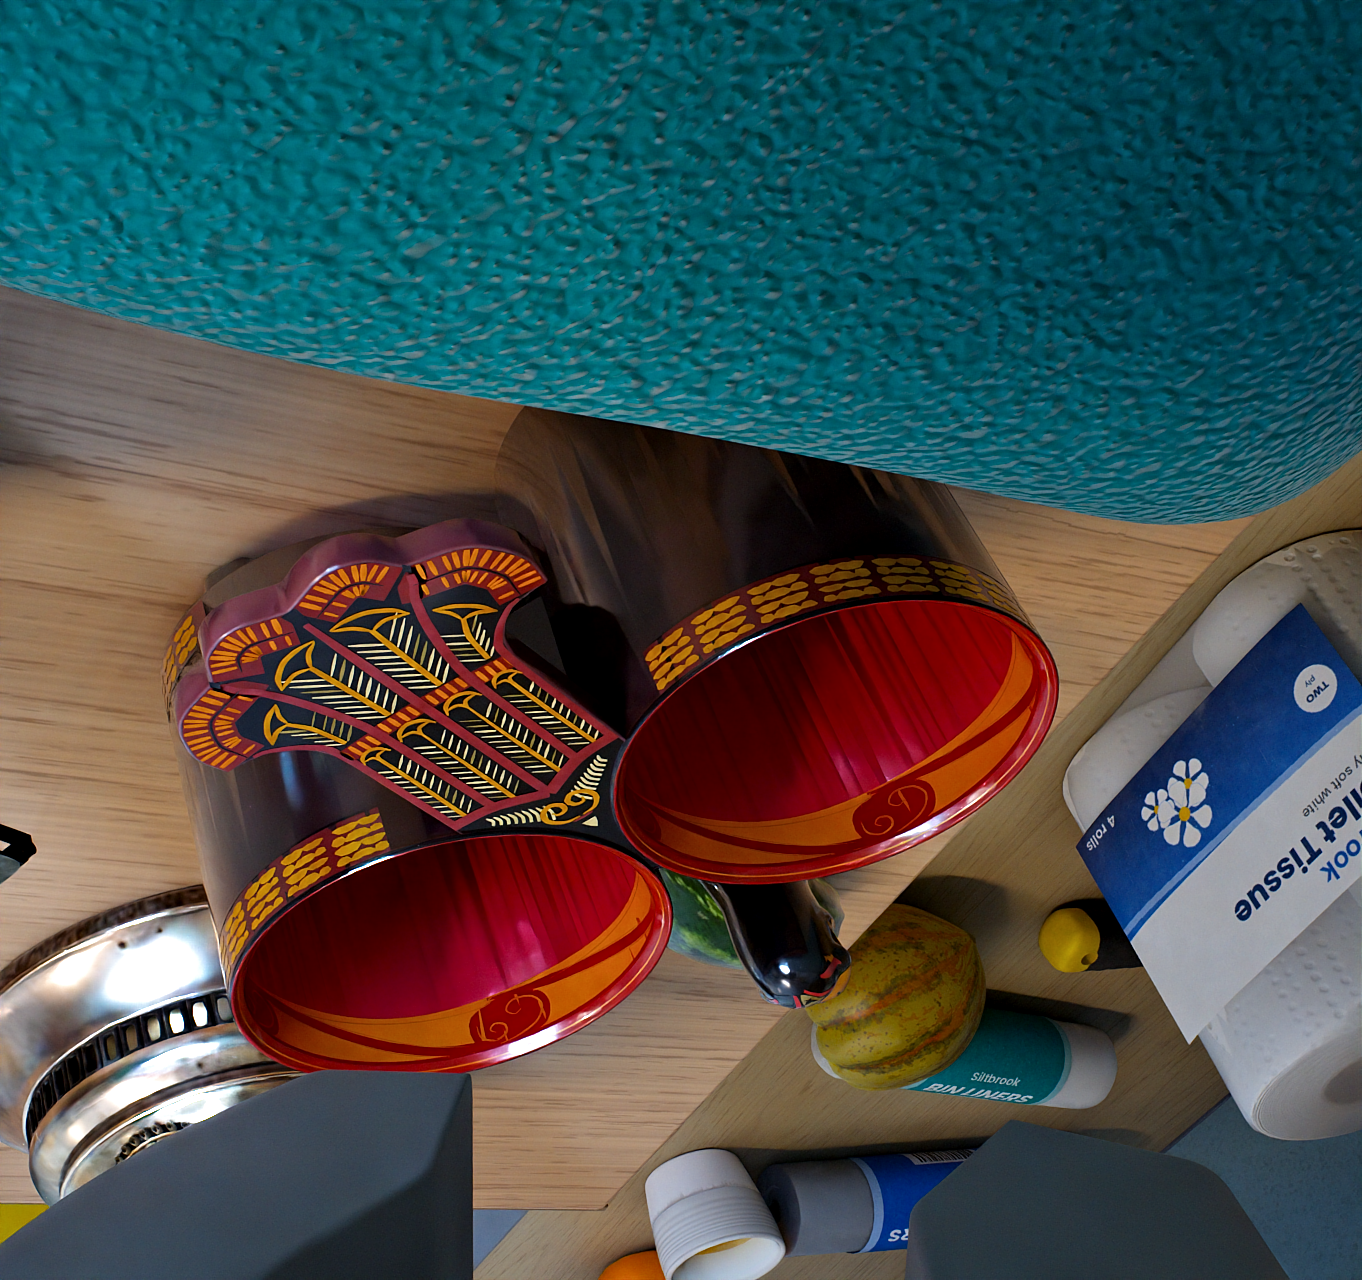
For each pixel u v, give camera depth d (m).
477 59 0.229
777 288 0.264
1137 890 1.006
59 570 0.395
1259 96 0.256
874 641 0.405
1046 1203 0.160
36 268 0.243
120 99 0.227
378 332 0.254
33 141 0.229
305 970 0.400
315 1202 0.152
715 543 0.344
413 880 0.424
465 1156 0.182
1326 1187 1.337
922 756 0.389
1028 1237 0.153
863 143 0.252
